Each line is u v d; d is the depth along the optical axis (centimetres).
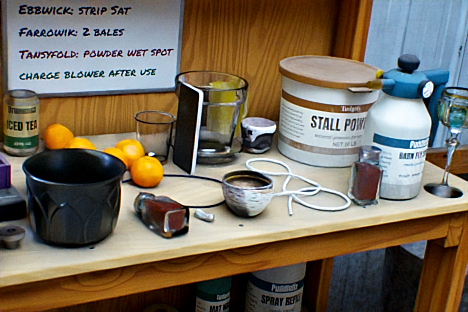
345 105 154.7
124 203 134.1
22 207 123.9
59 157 123.9
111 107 165.8
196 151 147.3
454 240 154.6
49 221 114.6
